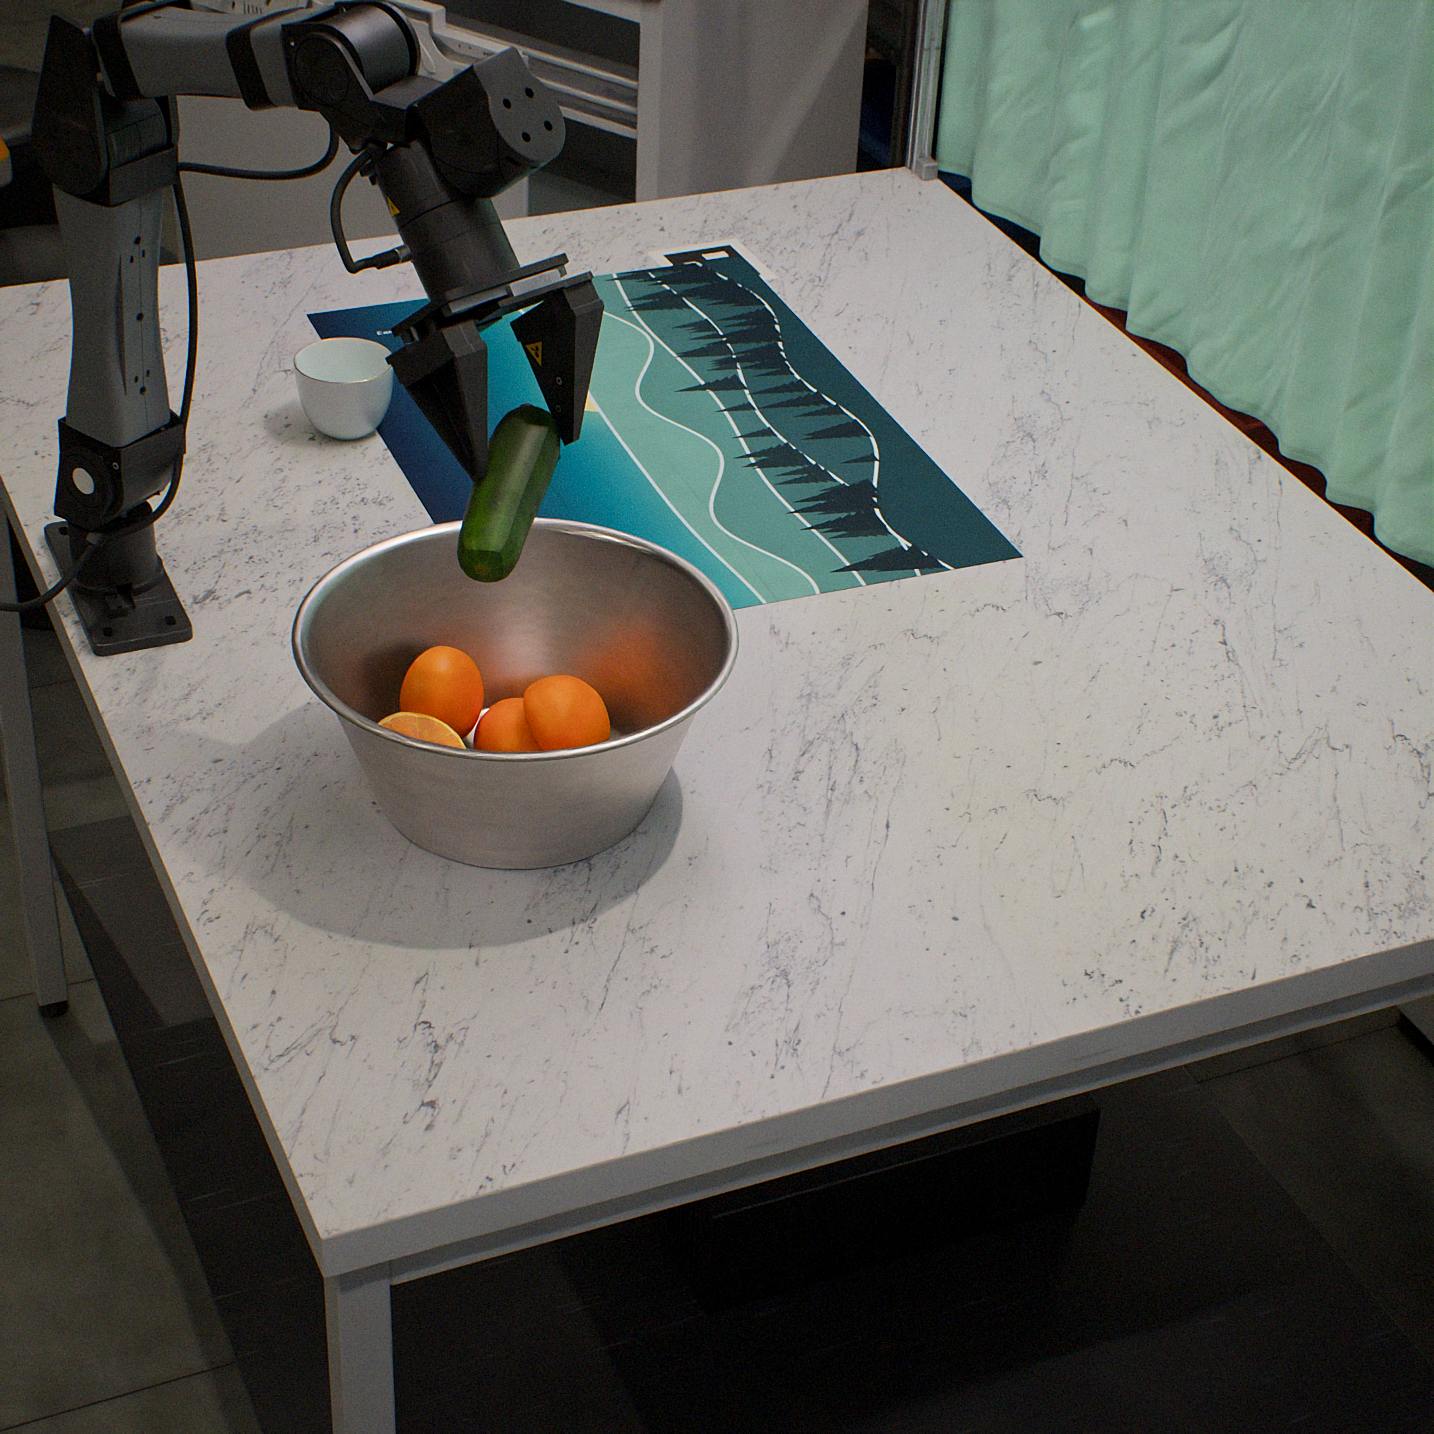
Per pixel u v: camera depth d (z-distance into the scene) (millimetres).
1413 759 1938
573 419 1722
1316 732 1962
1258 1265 2367
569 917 1743
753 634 2037
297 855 1784
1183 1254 2374
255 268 2529
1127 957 1735
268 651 1987
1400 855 1841
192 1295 2583
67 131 1788
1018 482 2253
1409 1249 2709
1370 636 2075
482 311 1663
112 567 2006
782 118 3760
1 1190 2687
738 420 2320
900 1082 1628
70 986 2949
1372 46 2096
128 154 1803
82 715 3381
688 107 3549
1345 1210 2751
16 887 3089
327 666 1800
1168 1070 2576
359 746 1747
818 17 3743
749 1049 1645
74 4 5474
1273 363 2330
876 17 4205
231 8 3416
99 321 1870
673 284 2540
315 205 3498
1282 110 2224
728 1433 2183
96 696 1928
